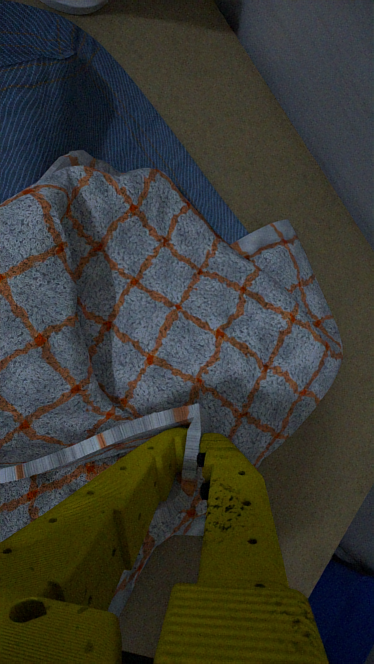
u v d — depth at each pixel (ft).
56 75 0.534
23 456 0.480
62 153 0.584
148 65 0.725
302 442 0.904
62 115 0.563
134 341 0.625
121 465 0.336
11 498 0.526
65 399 0.532
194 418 0.395
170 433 0.382
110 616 0.177
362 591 4.543
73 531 0.270
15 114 0.518
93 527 0.273
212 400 0.611
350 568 4.669
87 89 0.654
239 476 0.313
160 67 0.736
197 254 0.684
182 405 0.604
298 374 0.655
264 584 0.224
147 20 0.723
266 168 0.847
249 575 0.230
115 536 0.292
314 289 0.781
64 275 0.502
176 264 0.672
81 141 0.623
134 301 0.639
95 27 0.682
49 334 0.496
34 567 0.241
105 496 0.302
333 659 4.272
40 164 0.557
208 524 0.270
